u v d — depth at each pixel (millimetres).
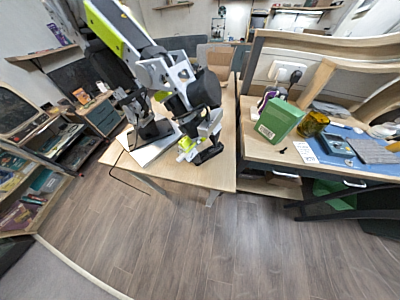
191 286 635
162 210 947
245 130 404
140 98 304
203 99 183
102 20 131
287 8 1333
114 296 595
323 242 695
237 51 1869
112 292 606
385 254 603
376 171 264
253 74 479
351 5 1247
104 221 903
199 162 340
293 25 1578
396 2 1415
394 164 272
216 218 885
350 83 373
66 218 913
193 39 2046
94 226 877
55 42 901
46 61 879
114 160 407
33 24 759
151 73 175
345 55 320
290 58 386
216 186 325
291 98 526
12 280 638
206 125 215
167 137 437
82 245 783
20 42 721
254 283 617
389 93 330
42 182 899
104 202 1007
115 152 431
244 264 689
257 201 940
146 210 952
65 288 605
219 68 715
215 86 185
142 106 308
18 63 728
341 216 479
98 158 1349
